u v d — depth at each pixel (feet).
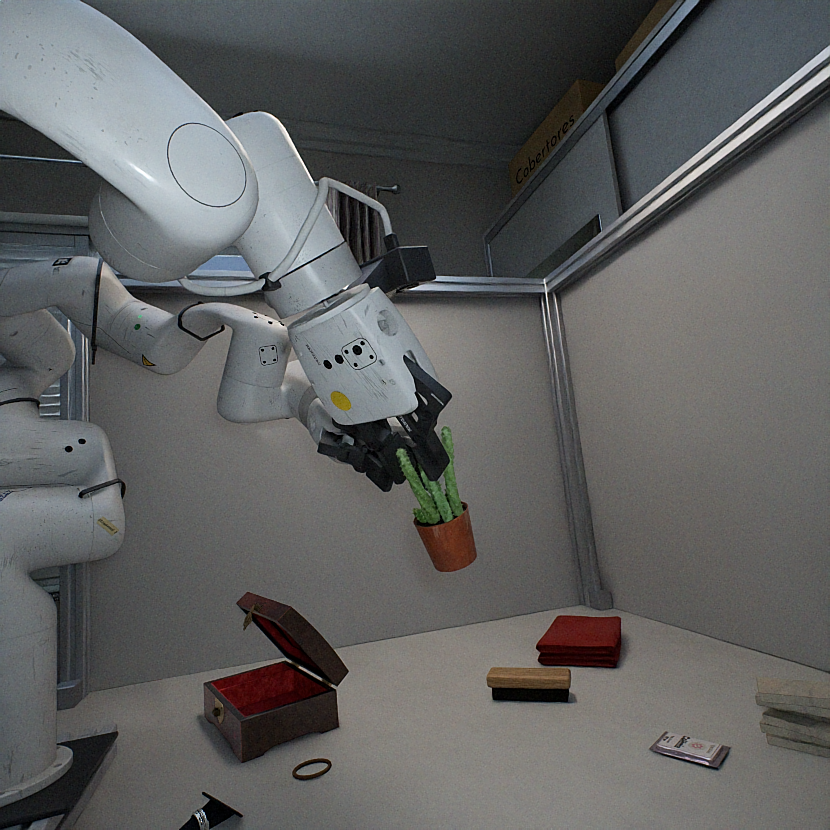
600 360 4.019
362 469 1.764
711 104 3.697
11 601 1.834
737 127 2.647
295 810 1.781
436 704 2.543
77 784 1.792
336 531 3.797
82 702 3.057
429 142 7.007
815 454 2.485
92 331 2.310
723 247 2.915
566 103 5.777
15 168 5.626
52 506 1.977
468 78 6.045
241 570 3.581
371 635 3.742
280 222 1.199
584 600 4.185
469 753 2.048
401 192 6.928
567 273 4.155
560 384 4.365
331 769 2.028
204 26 5.077
